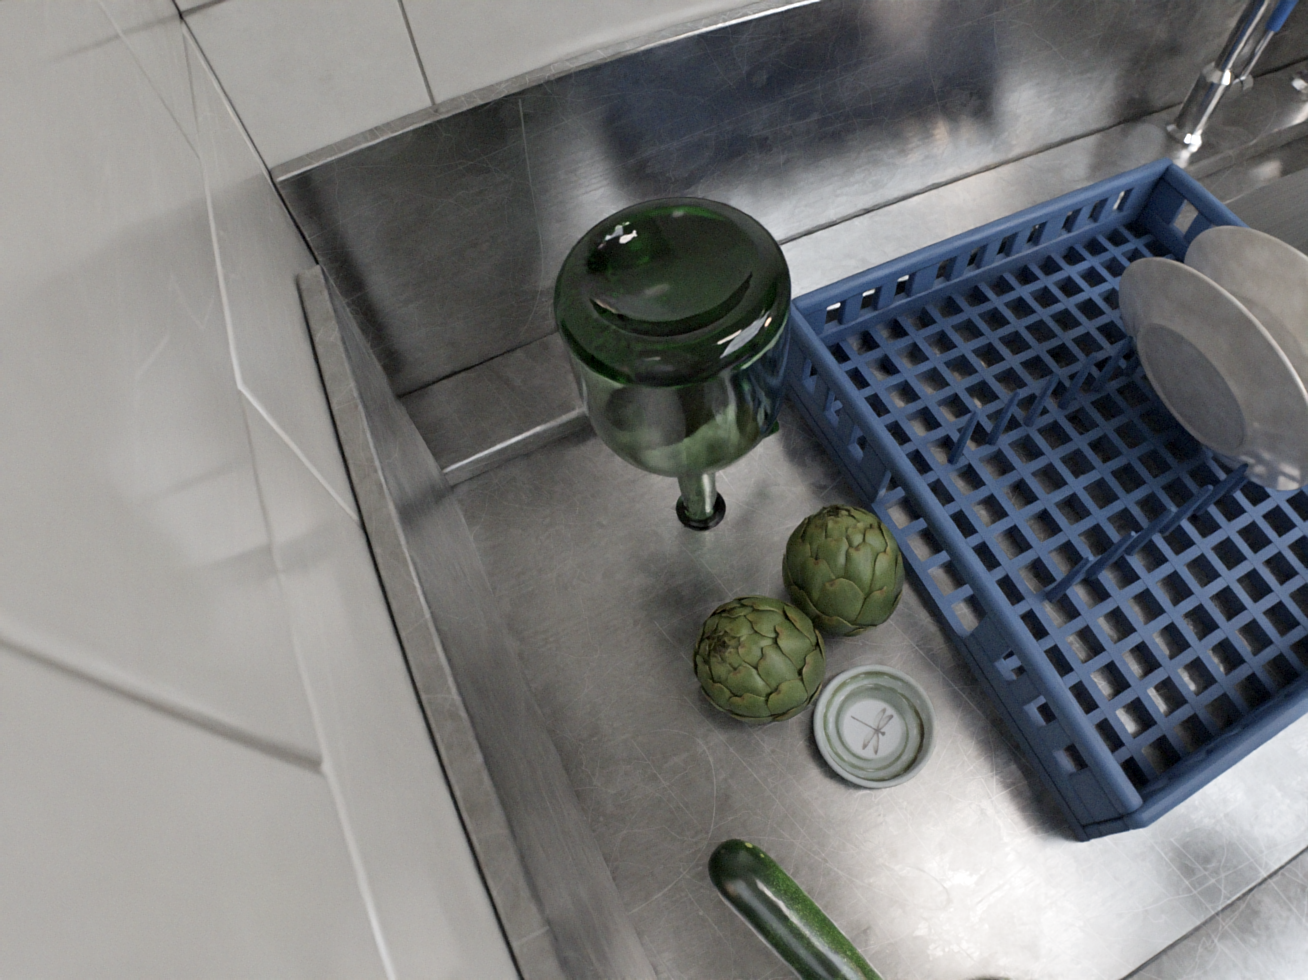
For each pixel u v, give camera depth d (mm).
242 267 350
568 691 638
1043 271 831
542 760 501
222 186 370
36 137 180
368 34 485
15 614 110
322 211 556
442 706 336
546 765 508
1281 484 589
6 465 122
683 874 566
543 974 283
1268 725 495
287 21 454
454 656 365
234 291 320
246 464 250
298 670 220
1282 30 894
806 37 620
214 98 431
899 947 533
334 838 191
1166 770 559
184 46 406
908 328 779
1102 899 537
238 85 471
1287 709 499
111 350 180
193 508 194
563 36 550
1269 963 507
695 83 613
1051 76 785
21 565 116
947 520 584
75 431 149
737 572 681
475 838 308
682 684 637
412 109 544
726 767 603
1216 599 642
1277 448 552
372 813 225
